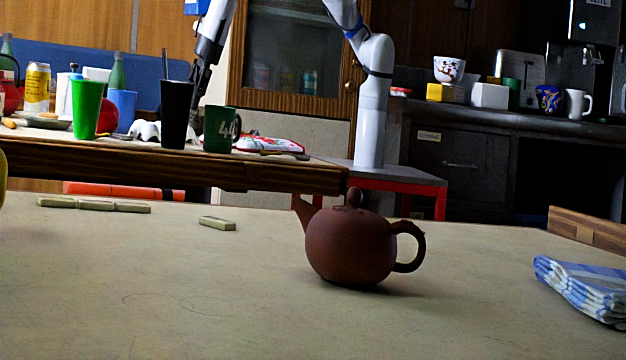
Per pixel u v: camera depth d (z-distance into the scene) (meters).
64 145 2.068
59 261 0.904
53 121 2.310
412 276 1.065
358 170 2.776
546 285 1.120
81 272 0.872
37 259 0.900
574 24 3.788
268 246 1.131
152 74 3.456
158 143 2.327
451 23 4.001
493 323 0.889
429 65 3.972
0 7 3.275
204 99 3.481
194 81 2.517
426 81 3.953
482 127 3.389
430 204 3.324
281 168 2.274
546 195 4.133
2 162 0.944
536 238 1.520
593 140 3.592
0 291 0.769
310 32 3.724
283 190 2.280
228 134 2.282
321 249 0.950
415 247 1.269
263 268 0.999
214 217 1.231
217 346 0.697
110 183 2.489
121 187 3.115
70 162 2.074
